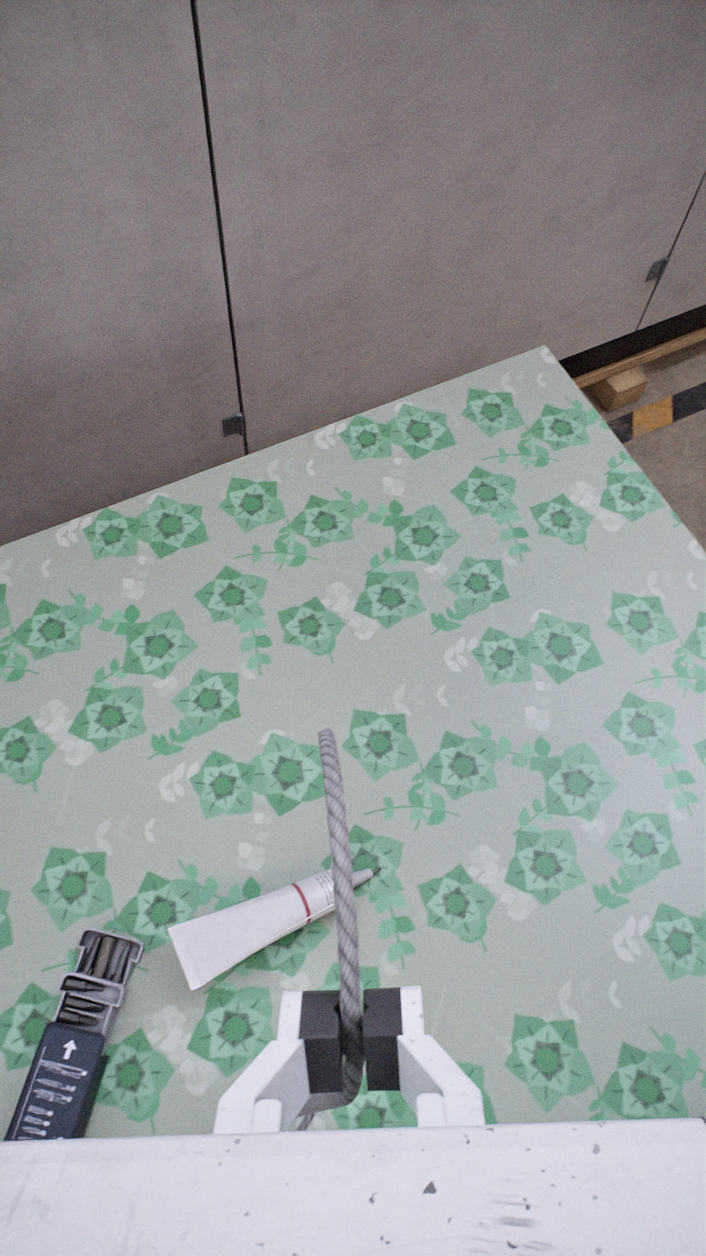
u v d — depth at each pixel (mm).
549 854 657
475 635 736
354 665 720
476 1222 153
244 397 1297
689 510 1711
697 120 1252
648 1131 167
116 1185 163
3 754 677
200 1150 169
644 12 1053
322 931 627
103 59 814
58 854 645
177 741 686
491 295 1365
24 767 673
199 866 644
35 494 1263
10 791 664
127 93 850
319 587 751
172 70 851
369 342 1324
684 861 658
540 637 737
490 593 754
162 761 679
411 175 1095
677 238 1469
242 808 664
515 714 706
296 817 663
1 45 766
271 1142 170
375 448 818
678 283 1584
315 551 767
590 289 1474
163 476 1363
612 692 717
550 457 821
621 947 629
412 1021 206
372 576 758
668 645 738
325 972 615
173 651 720
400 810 668
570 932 633
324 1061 207
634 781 684
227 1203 159
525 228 1273
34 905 628
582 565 770
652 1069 595
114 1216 158
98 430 1214
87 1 768
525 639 736
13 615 730
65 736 685
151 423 1251
